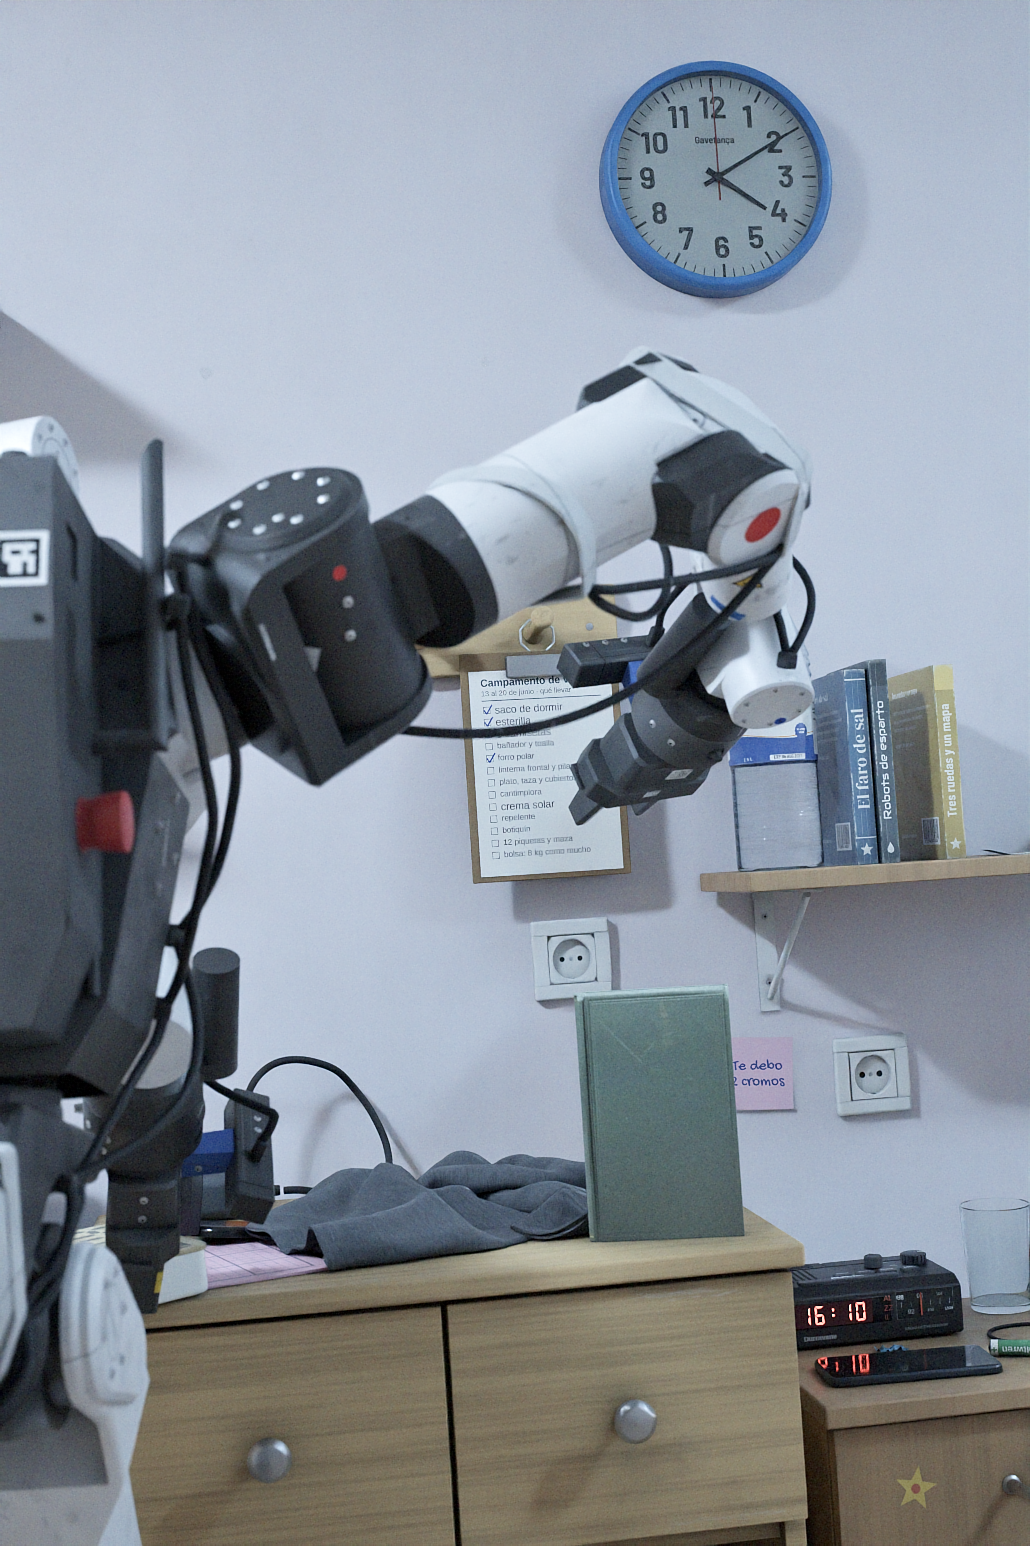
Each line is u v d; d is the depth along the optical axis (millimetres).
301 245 2048
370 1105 1988
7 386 1997
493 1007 2034
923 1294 1888
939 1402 1694
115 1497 1118
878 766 1915
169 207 2030
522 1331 1568
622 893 2060
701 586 1485
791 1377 1597
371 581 1123
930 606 2124
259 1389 1536
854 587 2113
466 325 2068
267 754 1162
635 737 1584
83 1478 1117
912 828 2014
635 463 1180
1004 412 2148
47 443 1200
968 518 2136
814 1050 2080
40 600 976
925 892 2107
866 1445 1694
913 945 2102
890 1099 2079
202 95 2041
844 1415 1682
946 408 2139
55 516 995
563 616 2050
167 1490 1522
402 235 2064
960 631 2128
